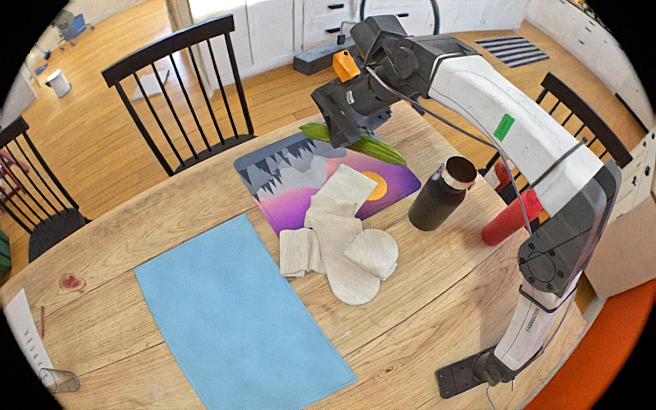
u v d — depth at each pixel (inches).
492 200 25.25
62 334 16.77
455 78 9.68
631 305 32.22
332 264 21.58
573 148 7.19
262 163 25.62
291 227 23.02
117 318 18.51
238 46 61.00
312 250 21.71
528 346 11.62
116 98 71.73
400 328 19.86
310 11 60.99
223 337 18.82
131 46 87.49
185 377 17.10
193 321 19.15
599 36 87.28
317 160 26.02
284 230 22.28
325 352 18.81
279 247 22.33
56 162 60.15
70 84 75.67
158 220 22.71
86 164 60.04
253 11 53.64
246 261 21.58
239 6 50.95
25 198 54.12
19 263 45.39
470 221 24.11
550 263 8.30
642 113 85.84
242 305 20.04
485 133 9.99
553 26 112.77
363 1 60.94
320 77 75.78
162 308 19.34
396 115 29.34
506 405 16.45
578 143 7.36
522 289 11.07
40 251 31.45
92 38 97.42
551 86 27.82
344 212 22.93
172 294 19.93
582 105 25.41
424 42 10.25
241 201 23.93
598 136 25.45
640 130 90.35
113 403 14.81
